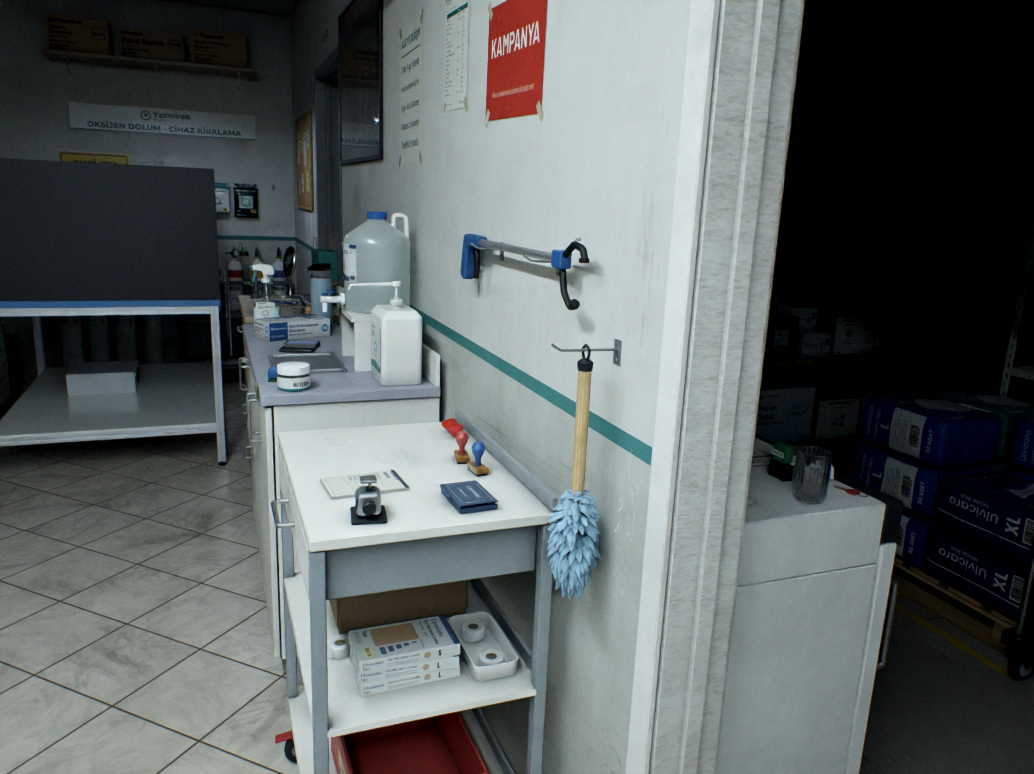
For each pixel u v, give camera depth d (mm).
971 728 2228
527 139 1604
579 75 1370
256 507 2922
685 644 1208
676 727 1242
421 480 1553
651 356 1189
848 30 3945
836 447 4491
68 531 3228
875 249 4315
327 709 1349
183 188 3681
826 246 4180
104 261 3630
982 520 2633
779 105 1047
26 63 5159
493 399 1878
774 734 1572
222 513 3471
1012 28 4894
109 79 5348
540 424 1611
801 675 1561
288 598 1795
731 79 1012
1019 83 5020
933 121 4197
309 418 2125
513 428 1760
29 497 3557
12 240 3479
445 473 1598
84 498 3570
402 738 1827
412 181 2517
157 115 5490
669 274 1107
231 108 5660
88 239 3586
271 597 2226
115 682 2270
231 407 5135
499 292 1804
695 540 1168
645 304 1198
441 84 2161
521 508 1434
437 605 1720
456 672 1526
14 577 2840
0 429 3749
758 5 996
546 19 1489
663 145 1130
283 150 5851
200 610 2673
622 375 1276
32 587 2776
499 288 1803
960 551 2719
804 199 4460
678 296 1089
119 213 3608
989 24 4821
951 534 2778
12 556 2996
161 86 5469
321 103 4561
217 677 2313
